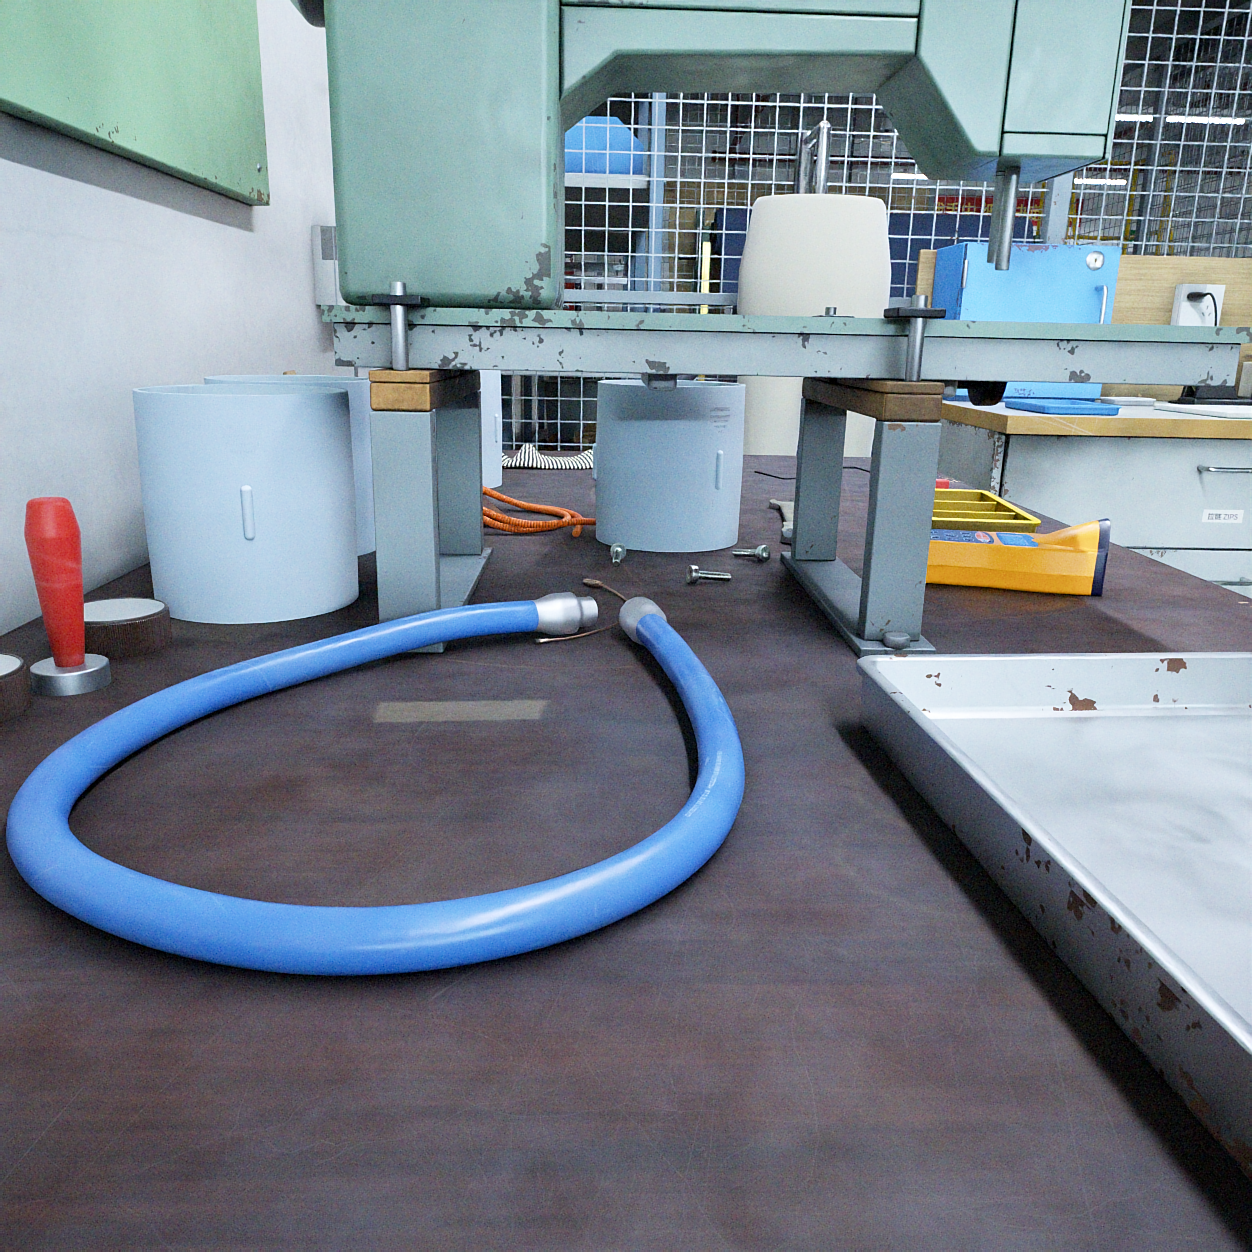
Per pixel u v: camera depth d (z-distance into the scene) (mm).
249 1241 185
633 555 777
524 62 506
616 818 351
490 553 750
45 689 455
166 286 790
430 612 519
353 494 614
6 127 576
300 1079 225
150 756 393
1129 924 238
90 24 632
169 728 408
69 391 648
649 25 528
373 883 306
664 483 776
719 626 590
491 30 502
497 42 503
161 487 558
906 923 292
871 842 339
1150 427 1699
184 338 825
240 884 304
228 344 922
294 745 407
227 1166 202
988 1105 223
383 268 530
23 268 595
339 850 325
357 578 632
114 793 361
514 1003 253
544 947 276
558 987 259
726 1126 215
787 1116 218
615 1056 235
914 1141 212
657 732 429
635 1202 195
